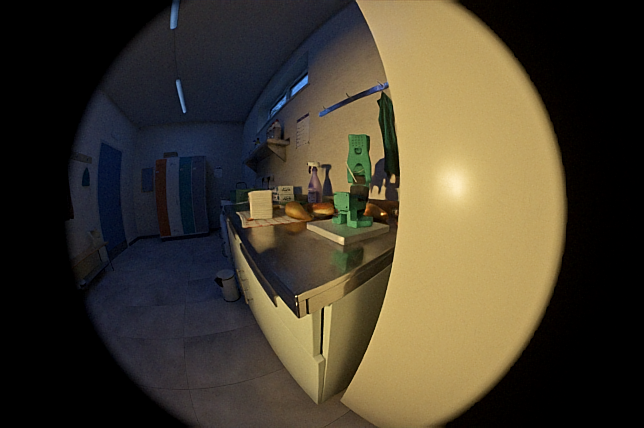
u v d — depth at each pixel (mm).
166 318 624
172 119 2146
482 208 86
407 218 161
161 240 2272
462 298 96
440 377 74
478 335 60
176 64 775
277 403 295
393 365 154
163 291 918
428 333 122
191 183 2567
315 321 194
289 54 1330
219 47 878
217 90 1822
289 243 309
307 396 358
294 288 160
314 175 881
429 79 100
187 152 2733
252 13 513
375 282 248
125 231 1450
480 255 87
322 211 566
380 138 680
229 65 1296
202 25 410
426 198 140
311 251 269
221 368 435
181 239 2519
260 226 447
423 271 143
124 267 902
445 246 122
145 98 990
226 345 630
